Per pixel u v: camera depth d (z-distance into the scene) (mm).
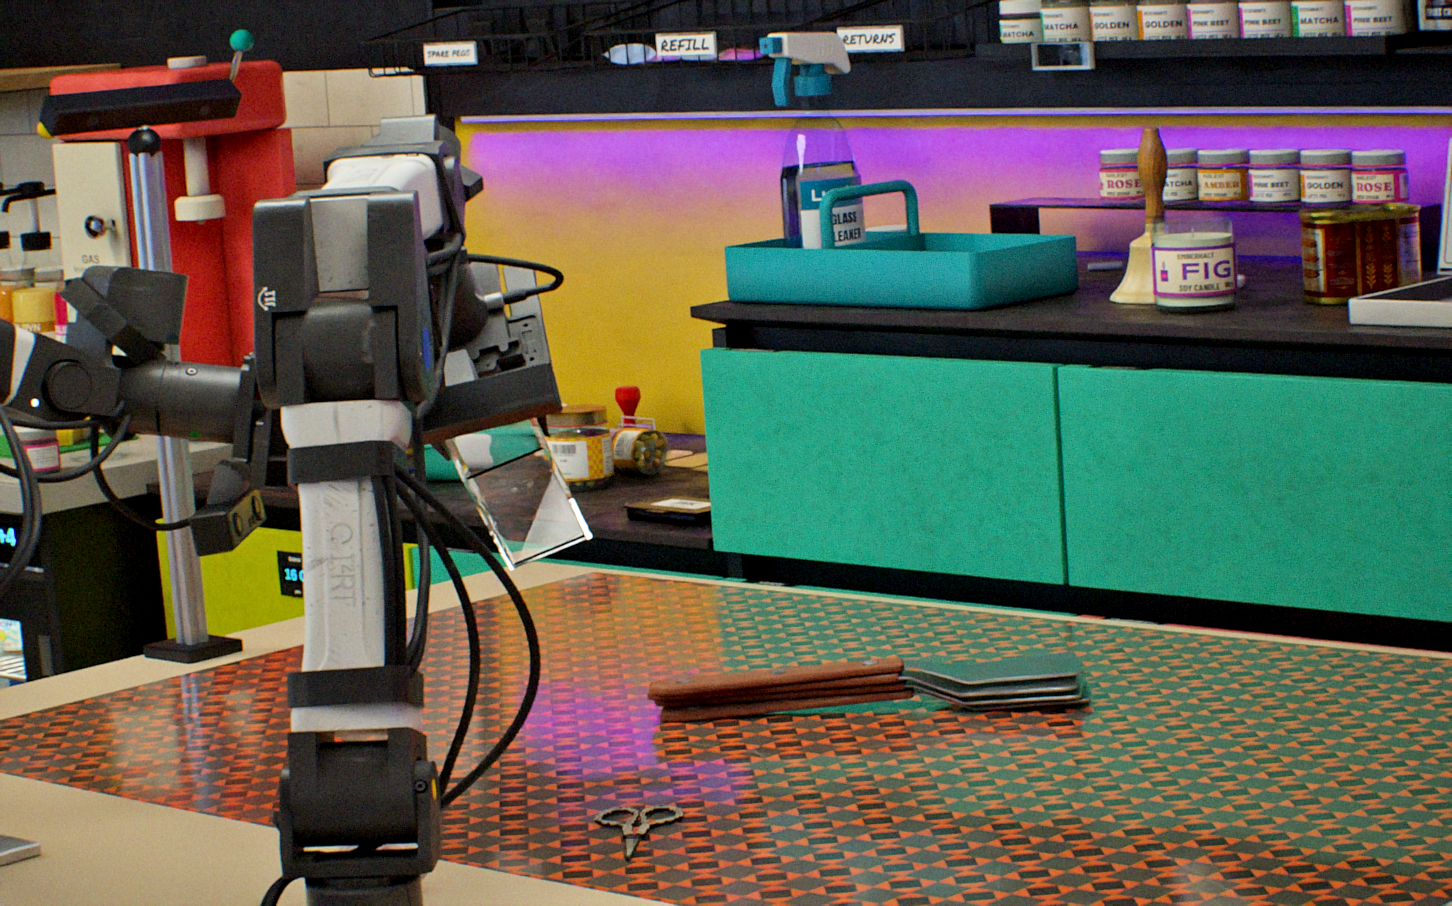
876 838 2141
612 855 2138
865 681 2483
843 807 2223
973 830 2145
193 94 2779
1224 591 2764
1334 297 2811
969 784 2262
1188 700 2464
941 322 2906
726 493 3113
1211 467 2751
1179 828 2117
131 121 2754
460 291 2198
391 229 1881
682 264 3772
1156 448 2784
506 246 3951
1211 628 2798
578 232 3869
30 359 2244
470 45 3654
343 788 1829
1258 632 2802
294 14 4125
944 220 3516
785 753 2381
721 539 3127
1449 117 3097
